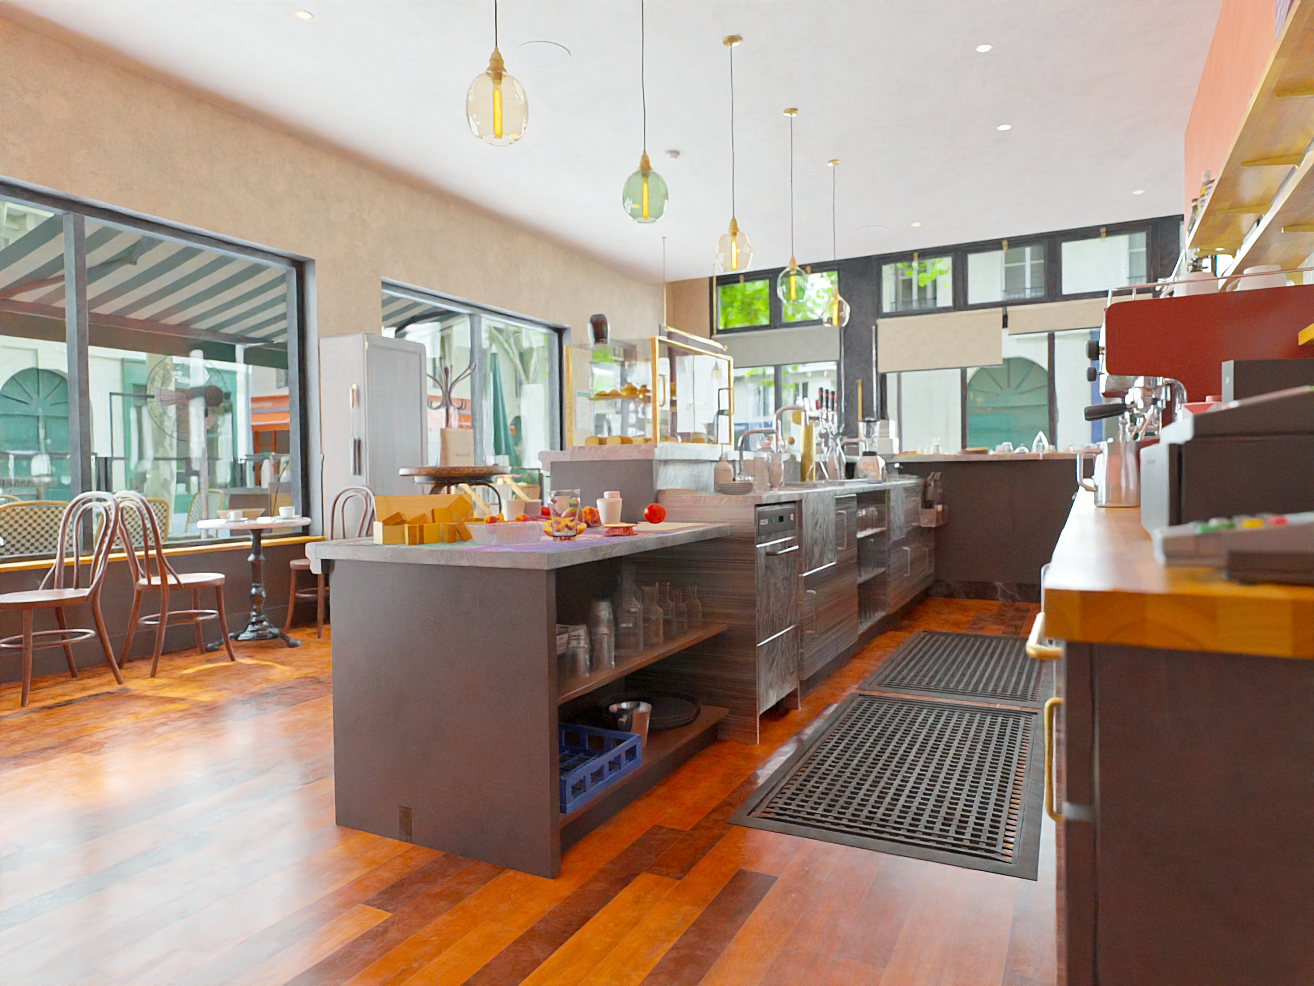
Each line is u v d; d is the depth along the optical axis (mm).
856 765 2759
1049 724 1205
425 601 2189
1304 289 1811
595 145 5810
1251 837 576
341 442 5691
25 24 4163
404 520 2325
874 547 4959
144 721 3403
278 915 1879
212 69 4649
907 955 1688
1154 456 894
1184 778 593
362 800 2313
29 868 2125
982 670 4006
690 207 7205
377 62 4598
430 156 5965
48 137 4274
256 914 1885
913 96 5119
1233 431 757
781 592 3241
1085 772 624
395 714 2248
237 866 2119
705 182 6587
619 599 3218
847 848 2168
